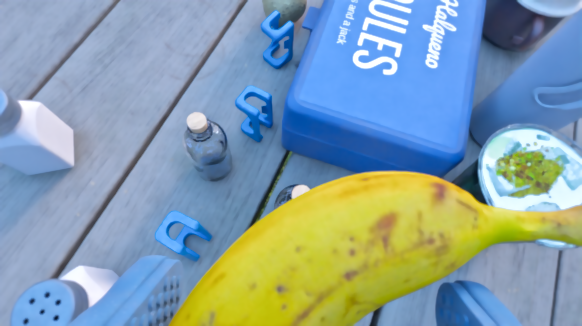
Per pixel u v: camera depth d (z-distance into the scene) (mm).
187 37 417
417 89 300
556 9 377
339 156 336
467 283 89
